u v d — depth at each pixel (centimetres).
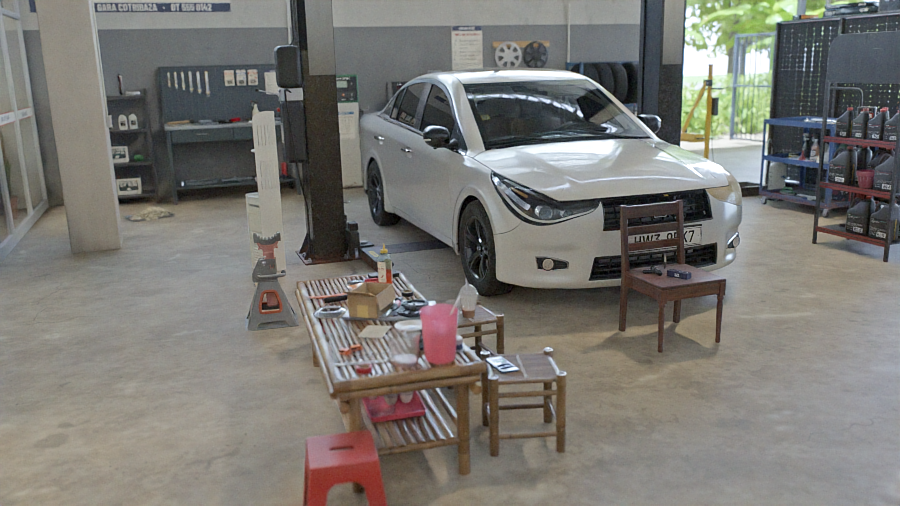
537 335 435.0
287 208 860.7
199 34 934.9
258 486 284.8
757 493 270.9
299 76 574.8
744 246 627.1
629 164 487.5
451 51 1045.7
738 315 459.1
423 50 1032.4
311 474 242.9
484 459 299.7
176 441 321.6
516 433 301.6
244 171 986.9
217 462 303.3
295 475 291.8
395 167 669.2
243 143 979.2
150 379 387.9
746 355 397.0
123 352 426.9
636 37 1136.0
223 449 313.6
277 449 312.3
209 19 935.2
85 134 653.9
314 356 396.5
